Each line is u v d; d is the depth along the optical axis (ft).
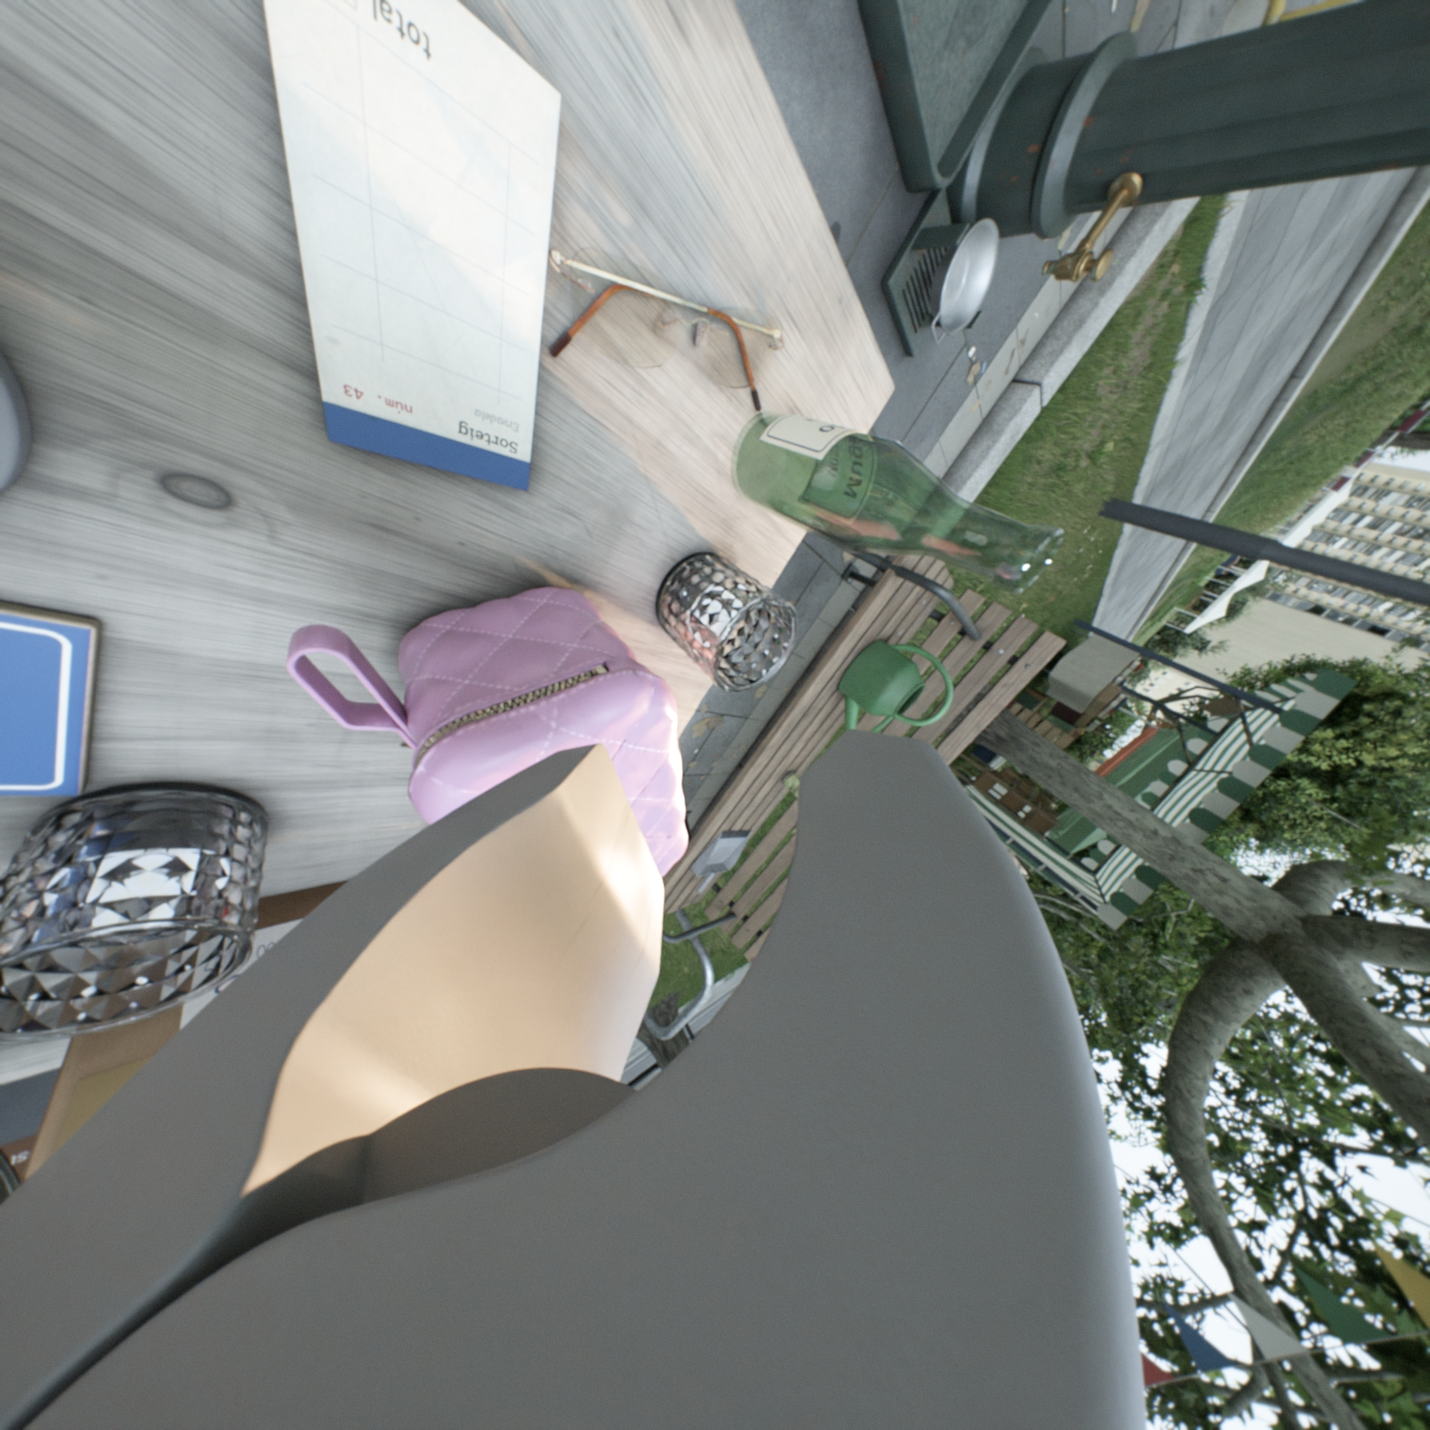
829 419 0.958
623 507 0.806
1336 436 17.806
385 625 0.696
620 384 0.675
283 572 0.581
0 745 0.508
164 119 0.353
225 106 0.364
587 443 0.701
